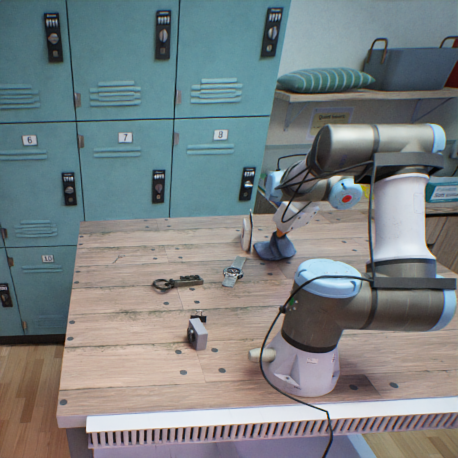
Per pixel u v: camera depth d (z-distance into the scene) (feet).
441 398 2.081
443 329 2.558
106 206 5.473
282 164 6.641
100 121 4.837
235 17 4.267
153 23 4.278
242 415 2.015
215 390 2.151
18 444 5.307
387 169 1.917
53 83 4.584
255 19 4.282
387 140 1.876
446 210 5.678
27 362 6.689
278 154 6.543
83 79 4.568
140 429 1.961
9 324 6.636
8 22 4.237
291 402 2.068
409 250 1.841
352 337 2.509
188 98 4.715
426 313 1.810
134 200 5.434
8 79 4.547
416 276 1.809
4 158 5.051
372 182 1.865
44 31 4.292
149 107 4.760
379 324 1.868
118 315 2.770
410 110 6.208
